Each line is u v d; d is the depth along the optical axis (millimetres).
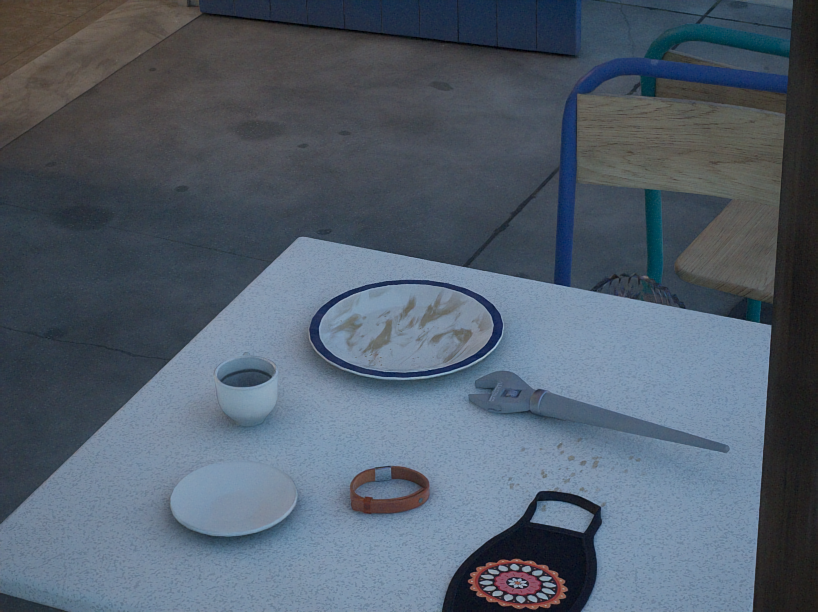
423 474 1918
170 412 2023
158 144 4296
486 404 2005
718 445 1878
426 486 1880
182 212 4024
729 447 1942
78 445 3325
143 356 3559
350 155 4223
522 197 4037
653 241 2805
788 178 722
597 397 2024
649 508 1861
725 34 2559
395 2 4707
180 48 4737
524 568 1782
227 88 4534
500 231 3917
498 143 4251
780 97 2558
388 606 1750
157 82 4573
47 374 3517
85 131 4362
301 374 2077
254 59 4669
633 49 4655
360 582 1780
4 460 3294
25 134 4358
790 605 807
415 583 1776
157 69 4636
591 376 2058
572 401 1969
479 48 4686
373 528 1847
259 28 4828
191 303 3713
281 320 2172
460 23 4675
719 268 2829
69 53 4724
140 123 4388
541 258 3820
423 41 4731
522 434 1971
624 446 1948
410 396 2035
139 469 1939
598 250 3841
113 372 3516
